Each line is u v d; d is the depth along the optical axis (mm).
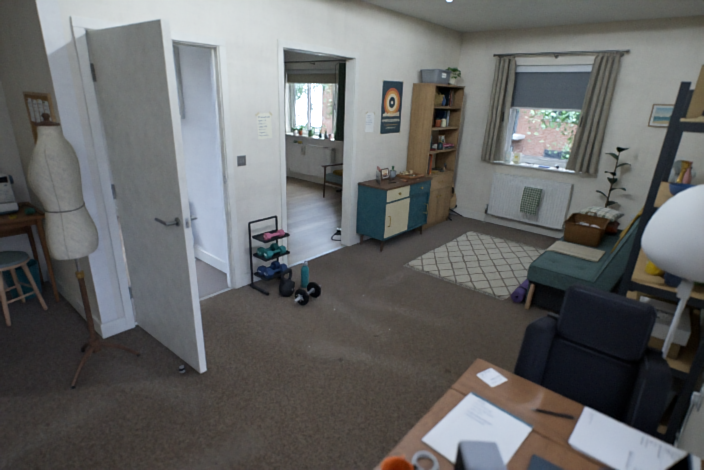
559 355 1506
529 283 3443
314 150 7774
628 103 4504
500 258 4537
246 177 3411
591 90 4575
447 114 5408
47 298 3319
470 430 1204
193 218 2247
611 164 4747
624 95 4511
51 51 2220
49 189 2021
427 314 3304
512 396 1359
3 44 2763
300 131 8055
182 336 2527
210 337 2880
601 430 1227
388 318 3221
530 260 4513
